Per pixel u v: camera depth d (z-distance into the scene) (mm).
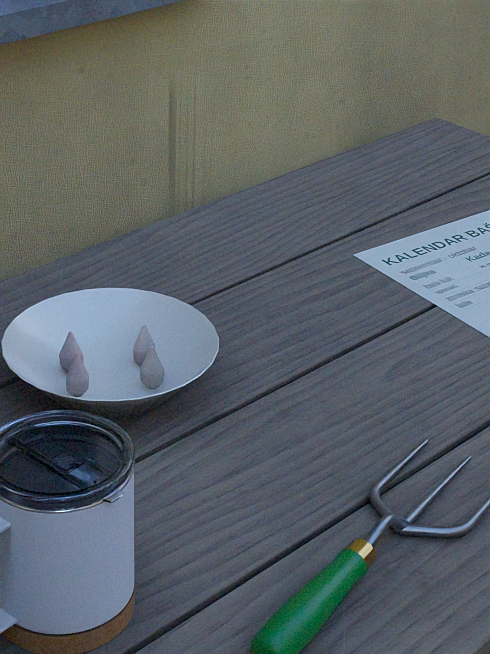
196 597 831
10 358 1000
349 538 888
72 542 739
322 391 1043
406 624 818
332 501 922
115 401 948
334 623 816
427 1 1525
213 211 1320
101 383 1032
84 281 1183
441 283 1207
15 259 1225
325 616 795
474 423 1013
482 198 1375
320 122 1471
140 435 981
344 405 1027
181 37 1266
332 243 1279
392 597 839
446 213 1339
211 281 1193
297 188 1377
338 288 1192
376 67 1505
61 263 1211
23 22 1082
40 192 1215
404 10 1501
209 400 1025
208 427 993
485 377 1071
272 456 965
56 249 1258
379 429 1001
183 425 994
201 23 1277
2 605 780
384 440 988
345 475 948
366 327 1133
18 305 1141
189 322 1064
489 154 1479
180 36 1264
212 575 850
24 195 1202
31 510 727
